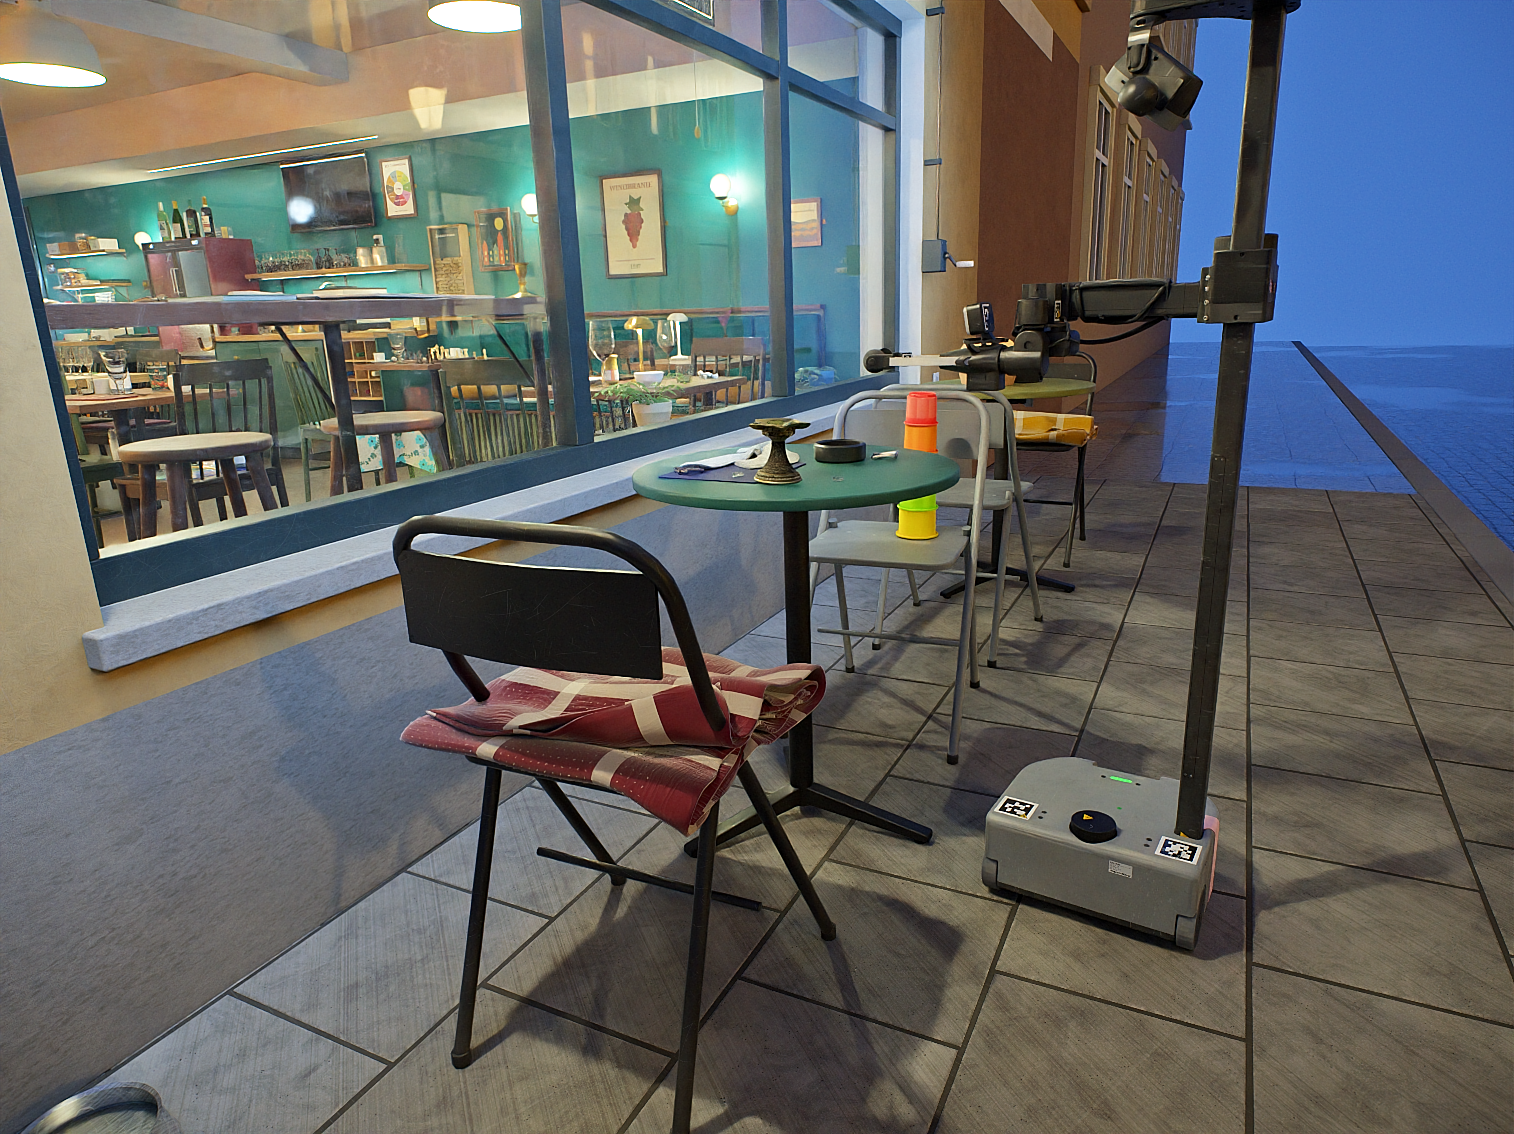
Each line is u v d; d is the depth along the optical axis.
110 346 8.201
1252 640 2.810
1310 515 4.323
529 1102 1.253
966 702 2.449
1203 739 1.473
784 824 1.903
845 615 2.563
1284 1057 1.285
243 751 1.475
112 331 8.217
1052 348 1.454
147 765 1.343
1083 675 2.595
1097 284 1.424
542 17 2.082
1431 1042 1.300
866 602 3.290
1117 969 1.462
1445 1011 1.358
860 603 3.282
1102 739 2.218
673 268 5.891
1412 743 2.149
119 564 1.381
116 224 8.198
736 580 2.933
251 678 1.477
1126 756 2.133
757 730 1.270
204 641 1.402
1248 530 4.102
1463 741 2.149
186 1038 1.386
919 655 2.782
